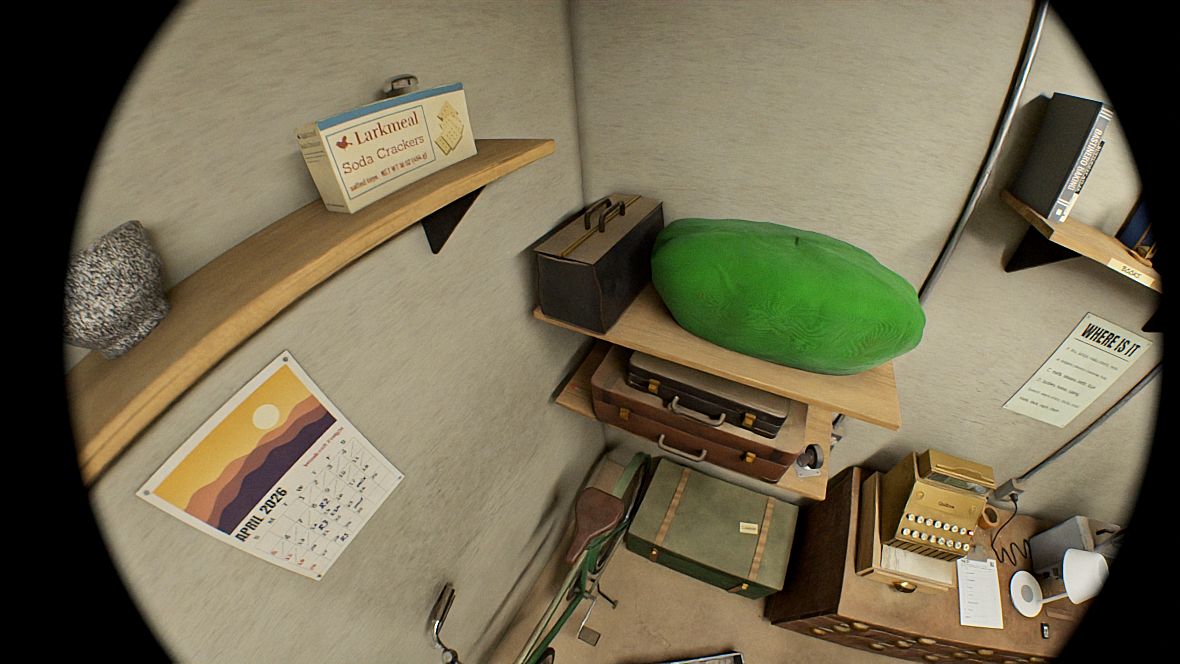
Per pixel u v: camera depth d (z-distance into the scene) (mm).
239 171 289
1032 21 295
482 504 1035
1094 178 370
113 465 196
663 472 1806
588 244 770
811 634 1280
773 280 610
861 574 940
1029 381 699
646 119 831
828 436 1025
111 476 193
